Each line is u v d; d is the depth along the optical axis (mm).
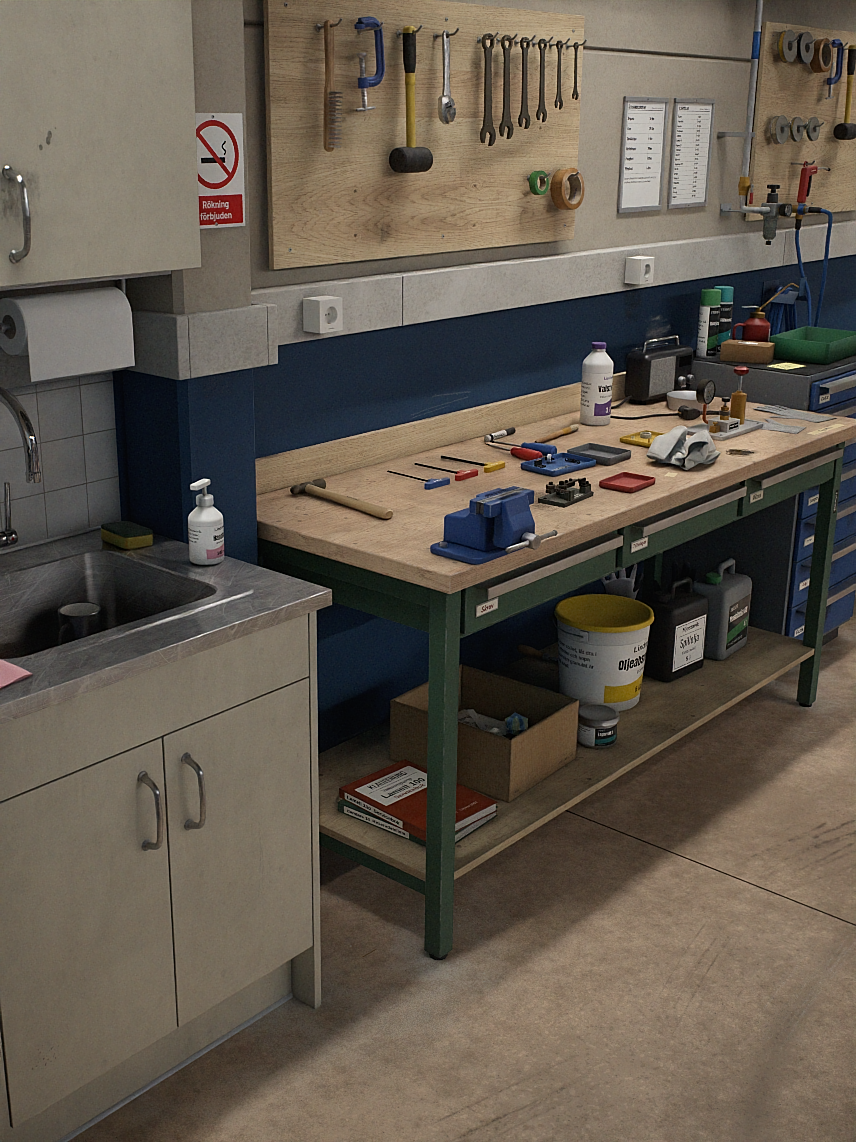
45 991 2205
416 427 3469
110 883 2261
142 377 2711
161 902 2362
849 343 4349
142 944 2349
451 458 3414
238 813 2462
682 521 3316
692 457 3350
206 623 2292
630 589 4206
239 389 2753
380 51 3023
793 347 4282
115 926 2291
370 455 3358
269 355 2755
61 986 2228
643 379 4074
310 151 2980
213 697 2350
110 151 2245
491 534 2669
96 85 2198
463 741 3224
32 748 2078
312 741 2575
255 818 2500
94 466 2756
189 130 2357
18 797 2078
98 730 2170
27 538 2671
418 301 3317
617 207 3994
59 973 2219
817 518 4032
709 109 4259
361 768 3344
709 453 3405
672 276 4192
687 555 4492
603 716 3465
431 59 3208
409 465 3374
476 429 3663
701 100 4203
